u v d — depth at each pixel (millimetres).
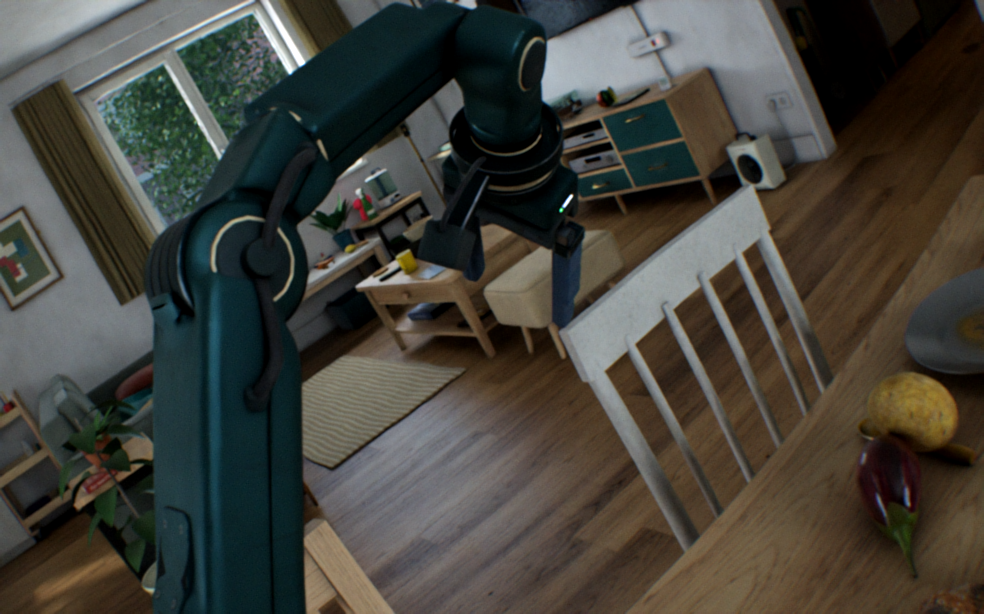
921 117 3224
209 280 323
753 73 3637
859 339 2056
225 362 321
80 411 3456
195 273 325
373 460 3309
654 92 3942
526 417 2909
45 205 5140
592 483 2262
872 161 3137
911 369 656
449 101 6088
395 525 2685
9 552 4757
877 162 3092
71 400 3472
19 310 5077
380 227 5596
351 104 378
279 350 322
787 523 596
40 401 4425
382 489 3005
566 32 4617
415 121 6198
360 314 5534
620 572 1822
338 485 3258
